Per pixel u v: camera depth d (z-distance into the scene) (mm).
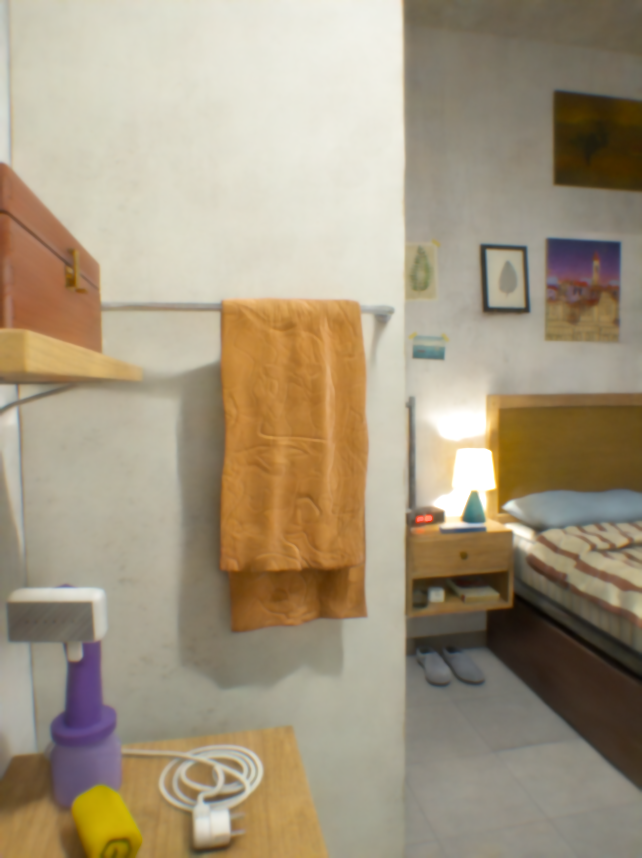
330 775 1051
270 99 962
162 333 950
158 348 950
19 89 887
